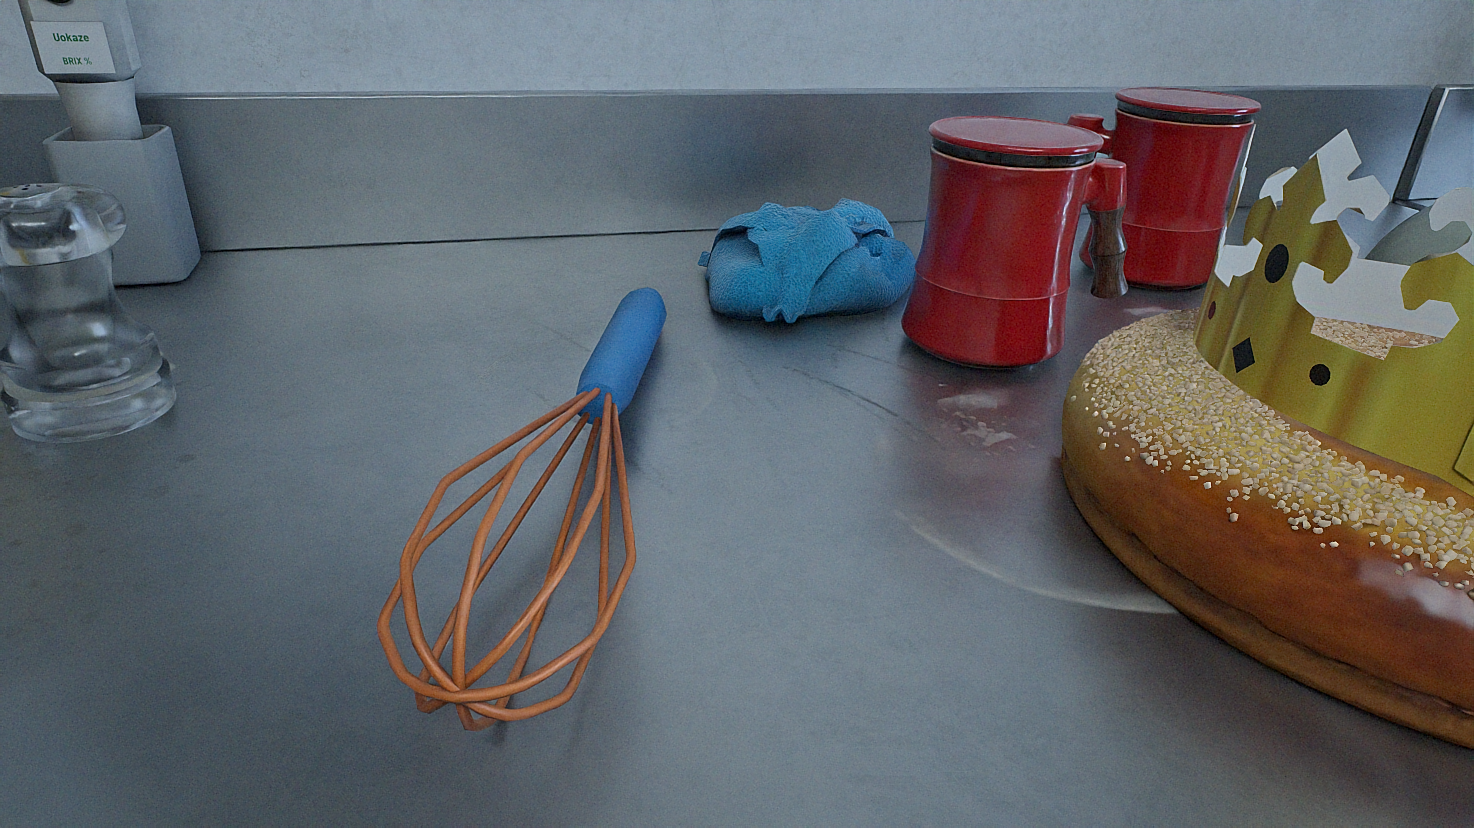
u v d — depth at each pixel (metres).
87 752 0.252
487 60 0.628
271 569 0.325
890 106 0.694
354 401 0.439
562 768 0.253
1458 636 0.256
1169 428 0.327
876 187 0.720
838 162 0.704
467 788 0.246
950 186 0.464
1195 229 0.590
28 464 0.381
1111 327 0.554
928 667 0.292
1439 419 0.279
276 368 0.468
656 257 0.643
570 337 0.515
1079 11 0.715
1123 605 0.322
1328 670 0.282
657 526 0.356
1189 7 0.736
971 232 0.463
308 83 0.608
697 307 0.561
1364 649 0.269
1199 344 0.364
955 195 0.462
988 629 0.309
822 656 0.295
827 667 0.291
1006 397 0.465
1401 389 0.284
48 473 0.375
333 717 0.266
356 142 0.614
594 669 0.287
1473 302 0.267
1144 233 0.597
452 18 0.611
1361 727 0.275
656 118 0.655
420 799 0.242
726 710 0.273
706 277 0.587
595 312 0.549
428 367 0.475
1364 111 0.800
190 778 0.246
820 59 0.683
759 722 0.270
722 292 0.543
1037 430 0.435
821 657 0.294
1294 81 0.790
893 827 0.239
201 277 0.580
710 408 0.444
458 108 0.620
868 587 0.327
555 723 0.267
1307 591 0.276
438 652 0.273
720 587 0.324
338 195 0.627
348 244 0.643
